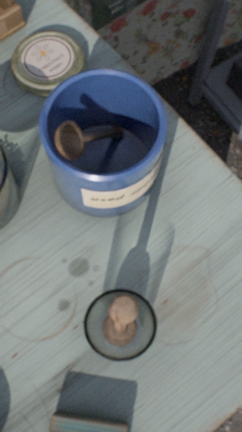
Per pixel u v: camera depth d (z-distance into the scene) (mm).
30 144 426
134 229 405
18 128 431
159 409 364
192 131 432
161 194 414
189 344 379
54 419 338
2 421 360
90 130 425
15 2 438
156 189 415
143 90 349
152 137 386
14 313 385
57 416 339
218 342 379
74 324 383
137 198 385
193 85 1288
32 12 468
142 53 1048
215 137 1364
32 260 397
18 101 439
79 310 386
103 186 336
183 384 370
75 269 395
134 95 365
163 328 382
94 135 365
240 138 1235
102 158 418
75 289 391
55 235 403
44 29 462
